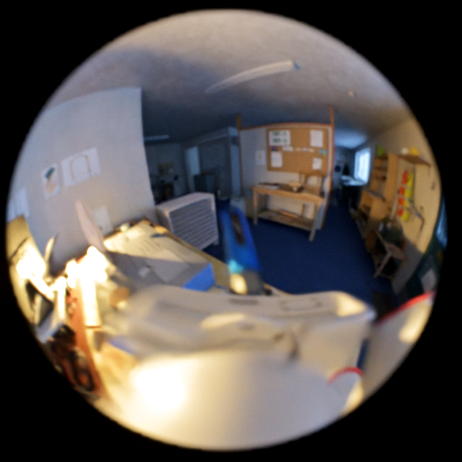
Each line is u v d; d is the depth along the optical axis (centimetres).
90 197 86.1
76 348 14.2
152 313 7.4
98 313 25.2
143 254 54.9
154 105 129.4
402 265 62.3
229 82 95.9
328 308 7.4
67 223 69.3
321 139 153.4
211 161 437.4
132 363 21.8
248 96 142.7
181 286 39.5
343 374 6.6
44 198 40.3
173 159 501.6
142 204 137.3
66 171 55.7
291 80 81.0
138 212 135.8
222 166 417.8
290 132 182.2
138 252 56.4
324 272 135.0
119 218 118.6
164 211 135.7
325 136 146.2
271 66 60.1
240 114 228.5
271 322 5.8
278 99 142.0
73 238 77.1
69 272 46.8
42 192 36.5
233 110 205.2
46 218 46.2
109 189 101.2
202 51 41.7
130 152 105.7
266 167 248.3
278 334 6.1
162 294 11.0
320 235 207.7
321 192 189.3
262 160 246.3
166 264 48.7
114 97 59.4
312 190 193.0
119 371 17.0
